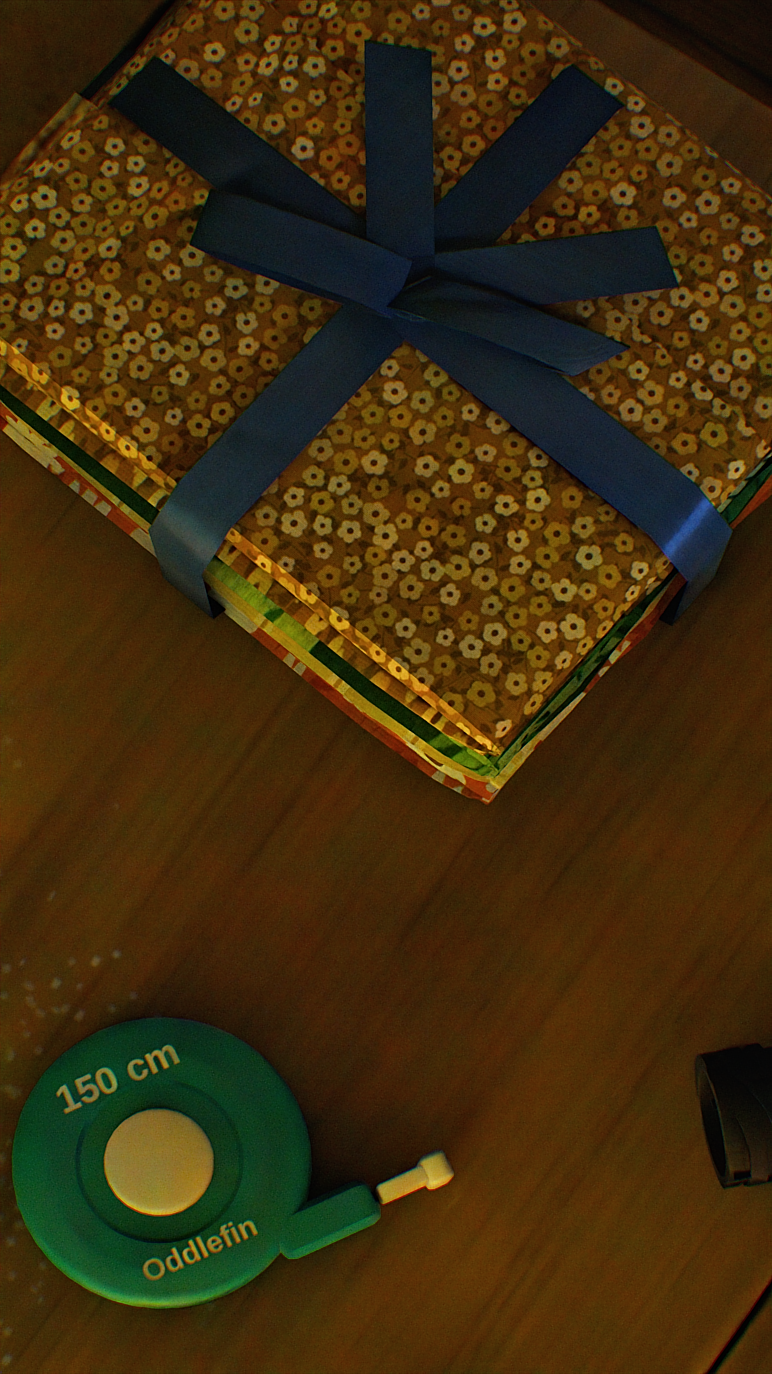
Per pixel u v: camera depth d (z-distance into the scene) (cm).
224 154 58.7
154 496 58.6
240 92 59.1
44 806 62.0
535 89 59.2
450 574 57.5
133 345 58.3
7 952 61.5
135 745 62.2
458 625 57.3
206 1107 59.6
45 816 62.0
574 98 58.9
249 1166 59.3
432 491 57.8
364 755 62.1
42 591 62.8
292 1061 61.1
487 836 61.8
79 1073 59.6
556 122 58.8
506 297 58.0
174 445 58.0
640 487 57.5
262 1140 59.4
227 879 61.7
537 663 57.2
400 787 62.0
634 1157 60.7
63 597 62.8
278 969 61.4
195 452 58.0
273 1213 59.1
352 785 62.0
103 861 61.8
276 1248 59.2
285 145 58.9
